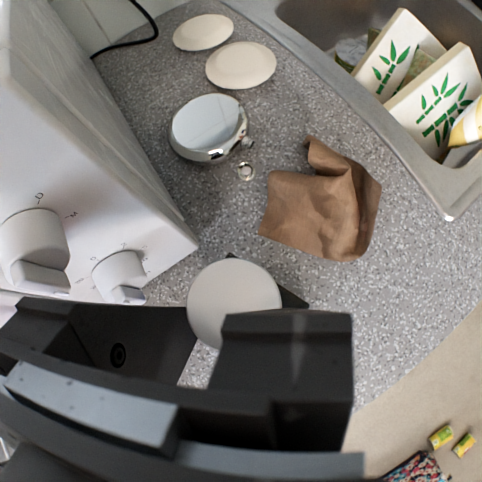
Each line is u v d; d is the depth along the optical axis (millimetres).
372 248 296
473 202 282
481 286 260
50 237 129
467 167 291
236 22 403
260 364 53
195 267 323
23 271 115
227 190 337
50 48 151
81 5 338
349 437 995
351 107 335
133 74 408
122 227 196
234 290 131
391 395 1008
